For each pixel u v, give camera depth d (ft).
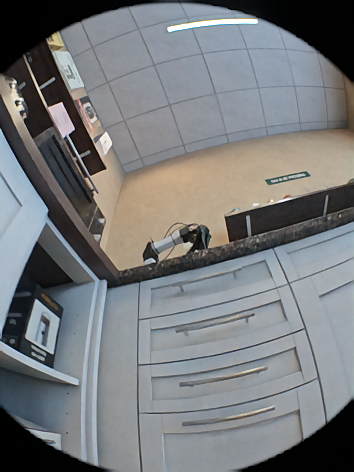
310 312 1.509
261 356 1.426
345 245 1.803
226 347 1.586
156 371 1.600
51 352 1.454
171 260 2.273
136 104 7.463
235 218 4.434
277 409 1.053
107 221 6.794
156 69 6.414
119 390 1.529
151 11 4.323
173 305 2.038
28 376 1.504
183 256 2.261
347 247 1.776
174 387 1.476
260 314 1.712
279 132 8.354
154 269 2.262
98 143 4.636
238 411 1.156
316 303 1.537
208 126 8.303
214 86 7.007
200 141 8.792
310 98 6.869
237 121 8.111
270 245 2.118
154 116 7.905
